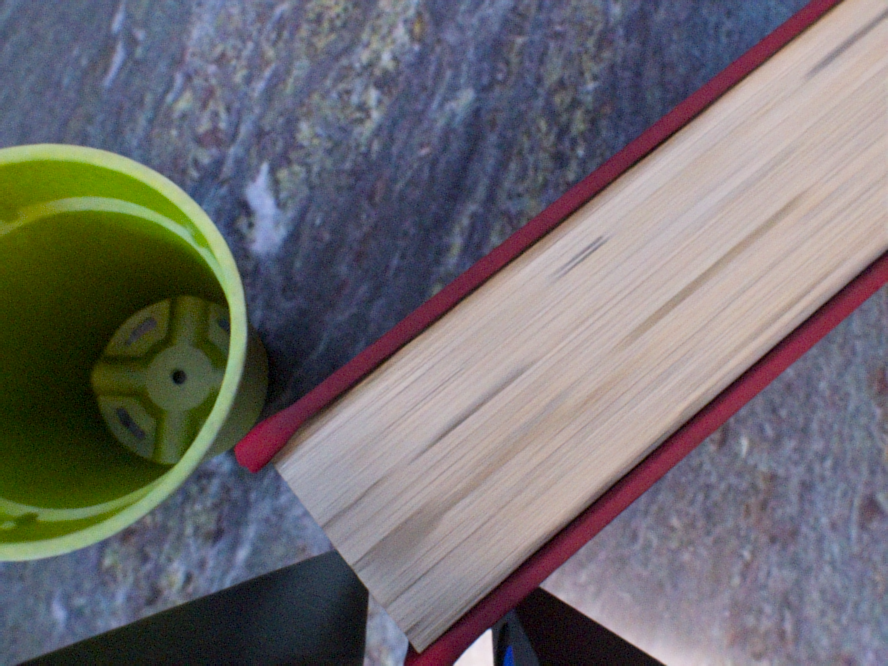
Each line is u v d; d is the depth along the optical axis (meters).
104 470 0.195
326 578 0.090
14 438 0.179
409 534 0.079
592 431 0.083
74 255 0.186
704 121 0.090
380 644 0.214
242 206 0.239
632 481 0.080
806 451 0.228
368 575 0.079
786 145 0.089
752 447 0.228
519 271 0.085
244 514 0.220
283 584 0.085
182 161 0.241
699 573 0.220
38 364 0.197
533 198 0.242
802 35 0.092
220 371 0.223
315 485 0.080
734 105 0.090
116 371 0.222
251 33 0.251
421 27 0.253
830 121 0.090
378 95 0.248
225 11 0.252
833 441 0.229
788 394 0.232
